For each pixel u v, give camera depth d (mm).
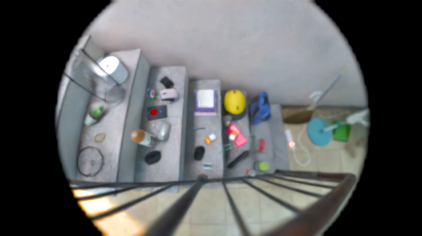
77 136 627
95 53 727
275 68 1055
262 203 1493
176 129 835
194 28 727
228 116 1116
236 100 1145
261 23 690
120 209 262
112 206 1485
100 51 768
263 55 924
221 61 990
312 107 1415
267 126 1391
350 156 1615
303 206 1464
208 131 1014
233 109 1166
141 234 142
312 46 812
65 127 549
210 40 810
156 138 820
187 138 1000
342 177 594
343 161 1601
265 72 1108
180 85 926
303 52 872
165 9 611
